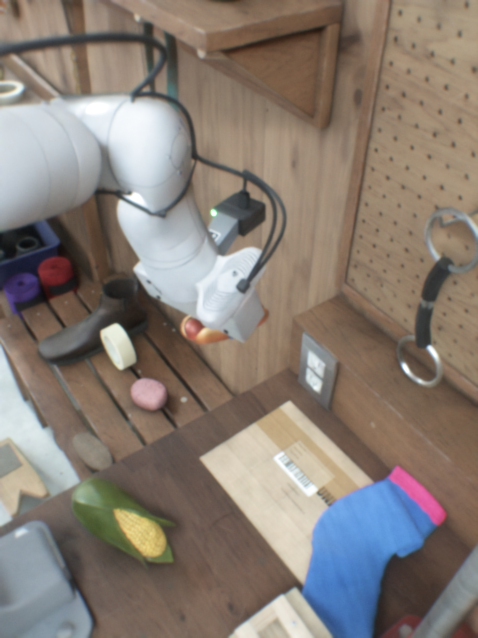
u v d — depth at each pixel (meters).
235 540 0.741
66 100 0.426
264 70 0.673
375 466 0.822
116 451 1.344
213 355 1.490
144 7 0.672
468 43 0.541
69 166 0.353
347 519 0.751
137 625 0.667
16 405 2.006
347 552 0.716
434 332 0.738
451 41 0.555
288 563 0.717
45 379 1.498
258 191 0.992
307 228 0.915
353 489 0.791
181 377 1.518
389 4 0.592
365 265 0.798
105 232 1.849
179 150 0.430
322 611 0.673
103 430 1.386
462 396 0.769
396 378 0.790
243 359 1.340
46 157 0.336
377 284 0.793
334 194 0.826
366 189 0.736
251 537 0.744
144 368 1.529
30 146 0.327
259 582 0.704
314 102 0.749
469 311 0.674
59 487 1.781
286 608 0.623
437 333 0.734
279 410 0.886
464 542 0.740
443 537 0.747
